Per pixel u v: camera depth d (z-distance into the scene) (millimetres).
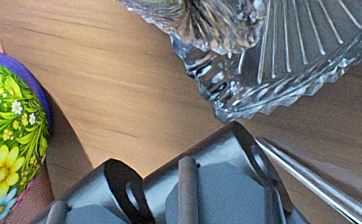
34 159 471
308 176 408
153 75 442
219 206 97
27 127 464
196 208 96
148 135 464
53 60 478
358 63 373
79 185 116
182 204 97
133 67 447
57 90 488
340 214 415
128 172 120
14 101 461
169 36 424
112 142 482
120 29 440
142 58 441
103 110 474
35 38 478
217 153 107
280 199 108
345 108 387
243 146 107
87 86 473
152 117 456
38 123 474
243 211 97
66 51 469
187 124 444
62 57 473
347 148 396
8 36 490
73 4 451
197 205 99
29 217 556
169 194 107
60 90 486
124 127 471
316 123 399
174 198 105
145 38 434
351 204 401
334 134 396
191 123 442
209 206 98
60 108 493
